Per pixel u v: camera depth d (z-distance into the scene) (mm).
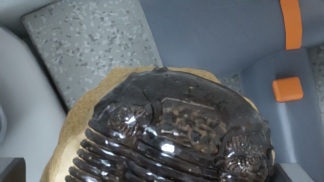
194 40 240
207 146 105
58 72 316
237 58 252
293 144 250
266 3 237
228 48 245
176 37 241
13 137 293
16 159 128
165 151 104
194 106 109
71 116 130
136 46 318
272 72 255
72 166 118
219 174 109
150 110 108
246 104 115
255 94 260
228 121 109
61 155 123
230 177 110
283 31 245
